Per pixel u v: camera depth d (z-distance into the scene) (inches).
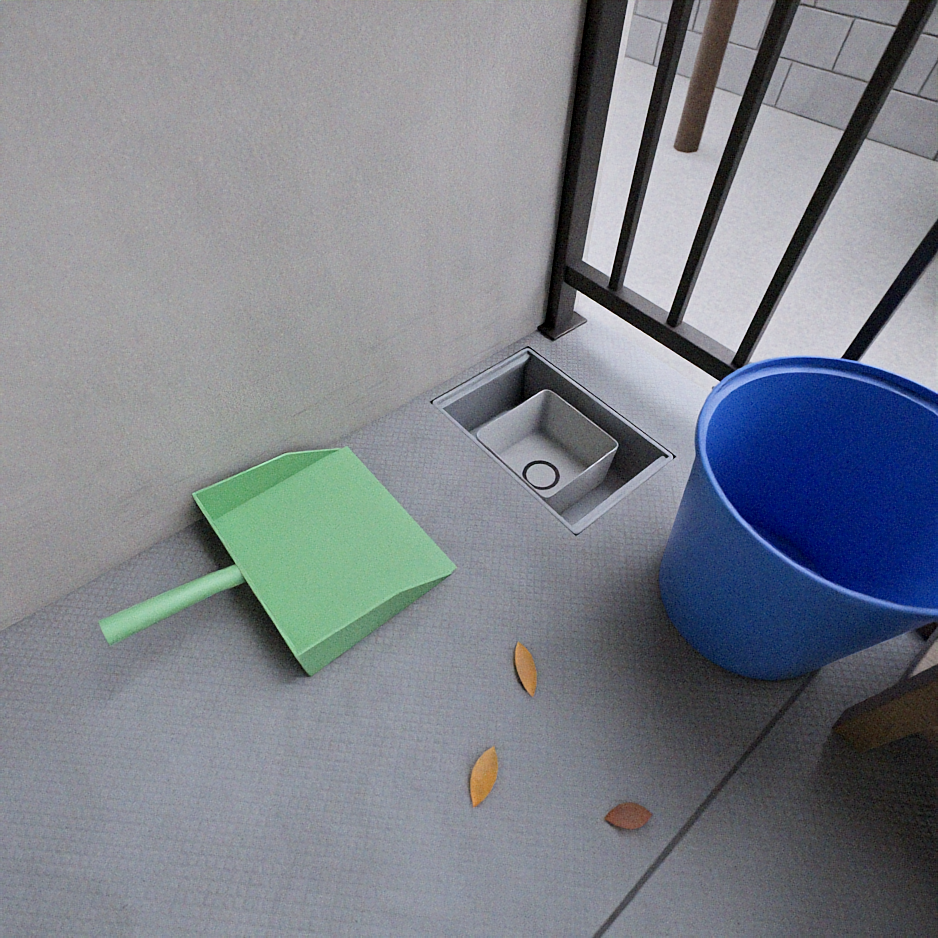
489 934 18.18
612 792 20.66
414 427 31.61
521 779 20.91
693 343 28.92
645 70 127.36
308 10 17.44
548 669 23.42
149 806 20.32
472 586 25.71
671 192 92.77
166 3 15.24
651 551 26.85
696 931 18.26
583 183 29.51
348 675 23.23
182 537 27.20
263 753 21.40
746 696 22.76
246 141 18.58
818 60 105.15
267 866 19.25
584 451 35.10
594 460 34.75
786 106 112.74
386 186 23.04
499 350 35.59
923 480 20.80
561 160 28.63
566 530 27.55
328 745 21.59
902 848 19.68
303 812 20.22
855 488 23.24
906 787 20.81
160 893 18.80
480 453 30.48
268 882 18.98
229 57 16.87
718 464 24.18
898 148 102.79
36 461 20.69
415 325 29.27
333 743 21.63
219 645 23.96
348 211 22.63
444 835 19.82
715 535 18.55
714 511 18.17
